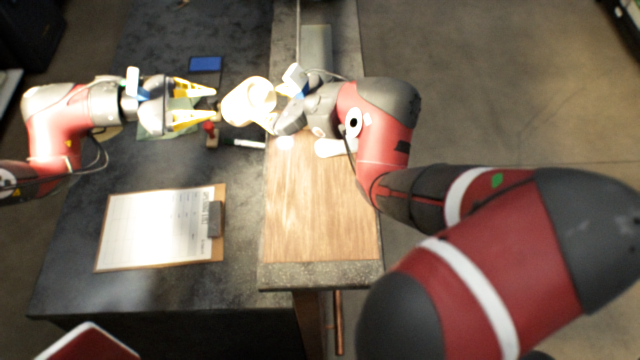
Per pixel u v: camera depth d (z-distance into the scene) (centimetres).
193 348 135.7
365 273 92.5
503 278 30.5
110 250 116.0
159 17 169.2
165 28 165.5
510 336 30.1
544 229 32.2
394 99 70.6
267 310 107.8
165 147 134.7
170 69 153.4
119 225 120.0
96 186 127.8
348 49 130.2
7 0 255.7
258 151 132.5
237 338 127.9
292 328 121.2
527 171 41.2
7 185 74.2
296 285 91.7
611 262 31.4
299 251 95.4
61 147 88.5
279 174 106.5
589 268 31.1
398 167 72.2
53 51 296.1
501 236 32.3
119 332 121.2
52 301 109.6
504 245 31.8
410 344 29.9
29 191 80.6
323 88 80.8
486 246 31.9
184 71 152.6
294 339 129.7
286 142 111.8
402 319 30.1
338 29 135.3
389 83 71.9
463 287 30.3
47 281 112.6
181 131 135.8
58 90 88.0
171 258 114.1
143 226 119.5
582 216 32.1
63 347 48.7
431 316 29.5
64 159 88.8
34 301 109.8
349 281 91.6
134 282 111.5
